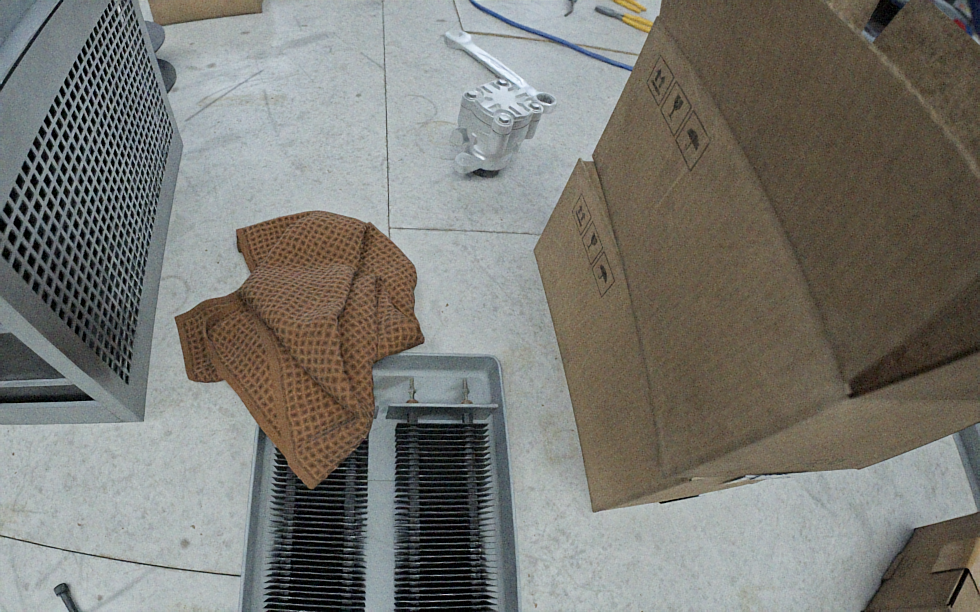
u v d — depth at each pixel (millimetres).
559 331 476
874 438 185
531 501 401
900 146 103
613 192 370
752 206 204
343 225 517
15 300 251
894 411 149
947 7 1446
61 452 417
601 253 387
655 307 297
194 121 669
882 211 116
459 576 365
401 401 447
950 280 88
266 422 393
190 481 409
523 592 360
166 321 495
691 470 242
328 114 674
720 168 231
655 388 288
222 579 366
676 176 277
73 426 431
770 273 190
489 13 841
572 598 354
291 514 372
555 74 749
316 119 667
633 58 801
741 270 212
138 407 427
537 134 659
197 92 709
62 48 302
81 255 339
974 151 172
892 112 104
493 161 571
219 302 493
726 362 219
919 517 351
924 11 194
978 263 77
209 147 638
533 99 685
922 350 211
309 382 404
